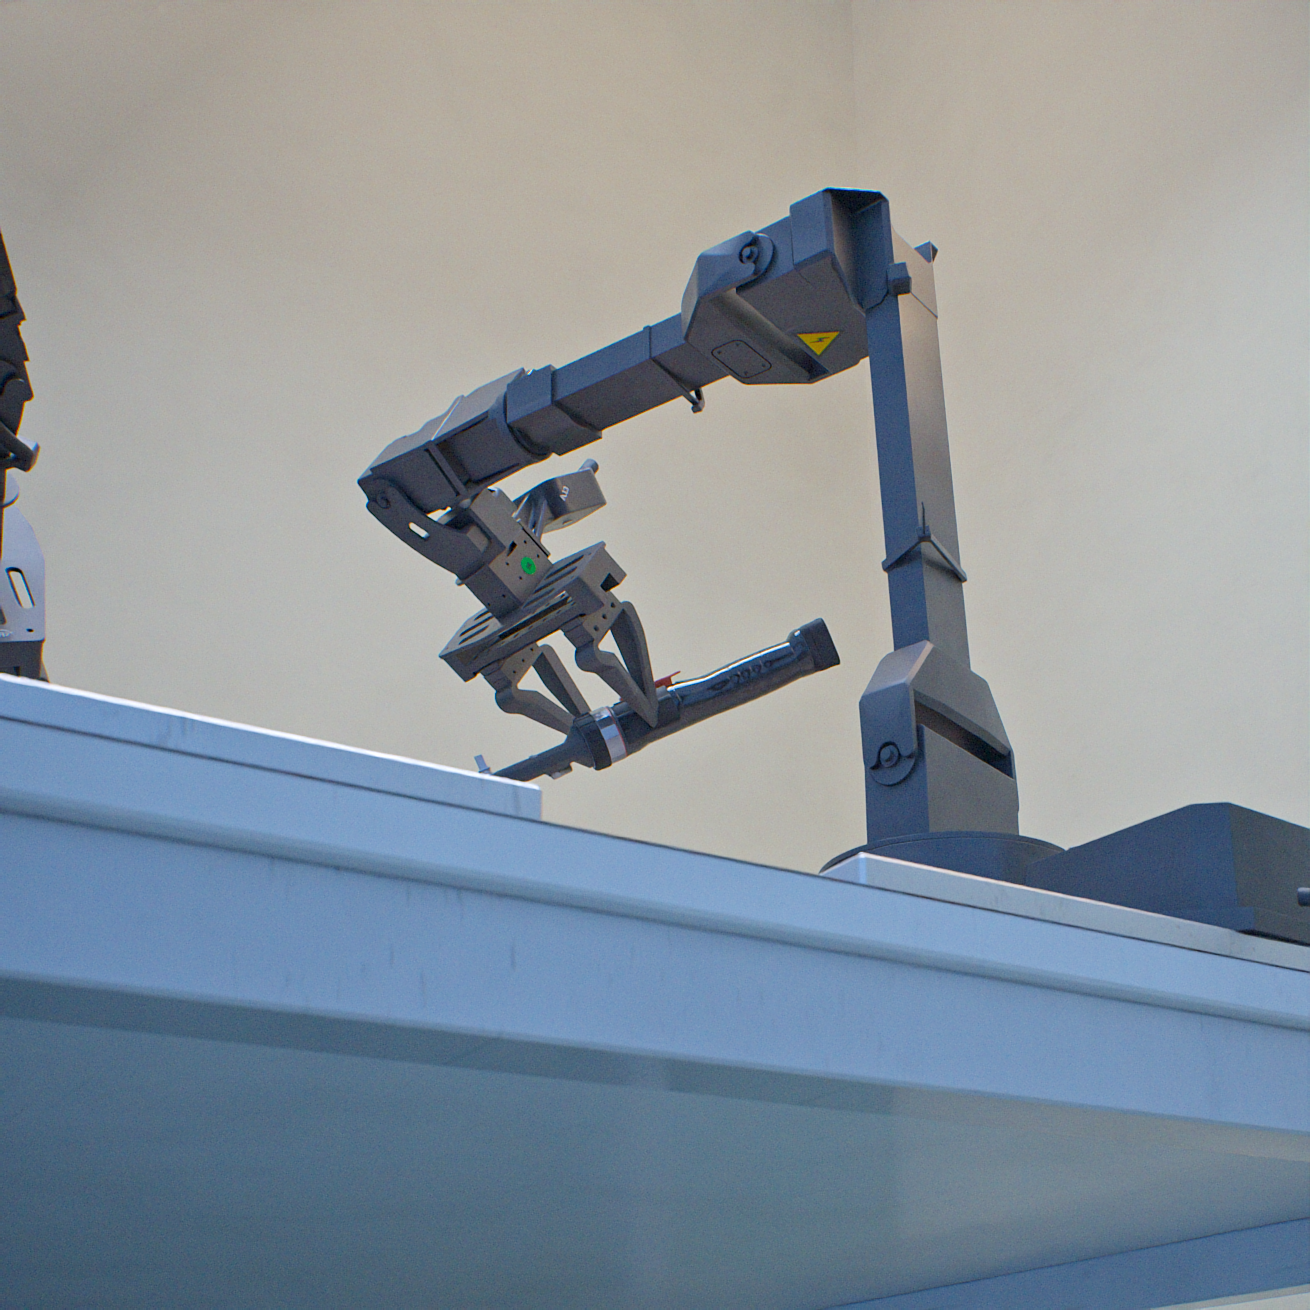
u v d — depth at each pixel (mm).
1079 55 2231
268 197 2063
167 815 481
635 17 2443
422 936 526
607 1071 578
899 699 892
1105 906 692
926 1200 1097
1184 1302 1294
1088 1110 662
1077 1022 666
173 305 1966
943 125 2449
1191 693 1925
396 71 2204
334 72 2154
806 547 2382
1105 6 2203
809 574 2373
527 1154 918
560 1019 545
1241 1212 1191
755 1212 1115
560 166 2309
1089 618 2073
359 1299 1436
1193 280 2011
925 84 2498
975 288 2339
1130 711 1997
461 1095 790
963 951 629
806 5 2635
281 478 1987
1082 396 2137
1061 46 2263
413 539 1193
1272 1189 1109
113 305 1927
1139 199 2103
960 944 629
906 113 2527
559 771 1266
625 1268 1328
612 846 558
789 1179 1013
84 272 1918
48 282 1893
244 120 2070
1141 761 1972
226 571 1925
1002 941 641
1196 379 1985
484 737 2048
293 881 508
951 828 893
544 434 1134
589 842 554
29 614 913
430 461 1158
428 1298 1447
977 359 2314
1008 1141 935
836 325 1048
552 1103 812
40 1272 1233
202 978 486
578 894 549
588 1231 1159
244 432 1975
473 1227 1126
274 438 1994
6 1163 889
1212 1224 1236
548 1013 543
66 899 471
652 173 2392
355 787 517
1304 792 1782
